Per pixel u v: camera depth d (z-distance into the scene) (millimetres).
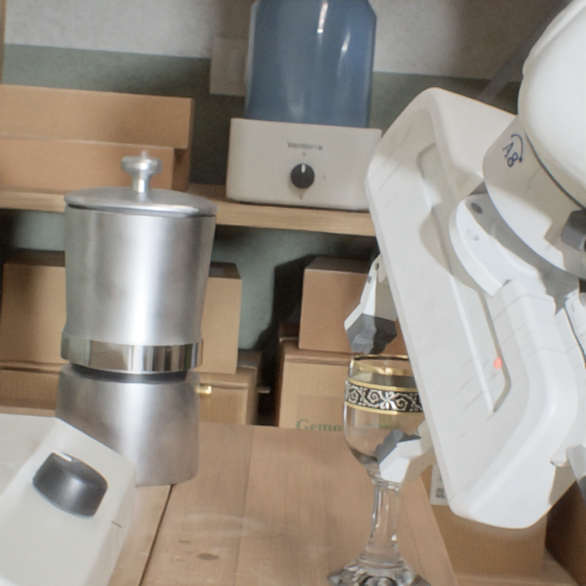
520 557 2035
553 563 2110
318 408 2003
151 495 902
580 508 2041
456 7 2327
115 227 901
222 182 2357
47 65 2338
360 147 1920
